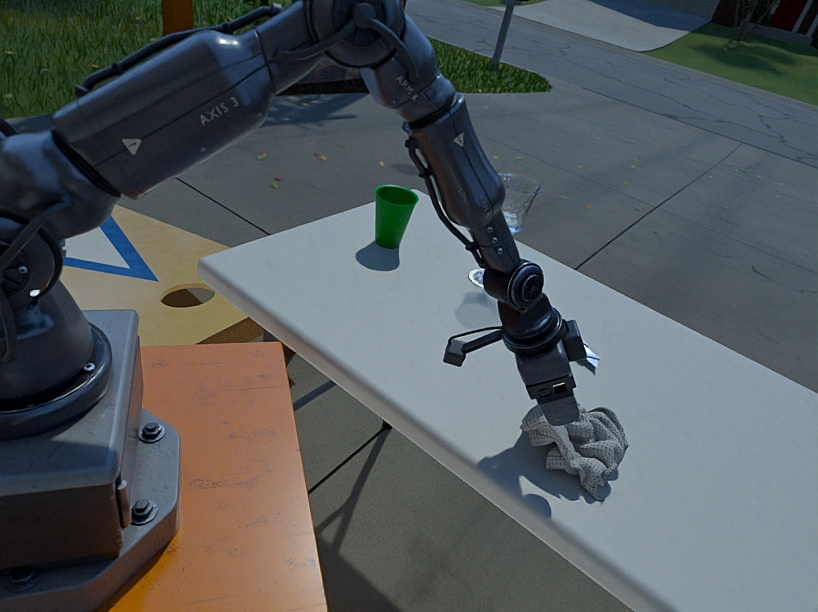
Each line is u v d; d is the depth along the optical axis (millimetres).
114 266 1763
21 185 357
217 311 1548
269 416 719
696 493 719
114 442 441
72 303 463
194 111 380
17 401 424
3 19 4462
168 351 779
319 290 925
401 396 758
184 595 522
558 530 640
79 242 1913
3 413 412
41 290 396
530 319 587
